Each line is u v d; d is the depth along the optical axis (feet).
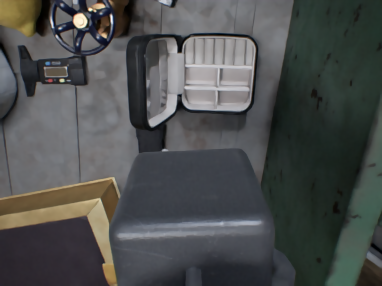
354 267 0.717
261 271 0.204
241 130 1.548
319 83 0.922
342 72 0.769
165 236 0.194
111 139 1.617
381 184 0.643
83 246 1.576
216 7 1.366
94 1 1.395
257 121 1.527
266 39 1.396
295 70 1.194
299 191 1.006
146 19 1.396
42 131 1.631
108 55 1.472
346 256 0.709
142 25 1.415
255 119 1.524
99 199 1.473
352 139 0.684
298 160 1.048
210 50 1.336
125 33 1.432
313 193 0.883
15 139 1.659
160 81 1.272
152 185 0.236
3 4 1.217
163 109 1.359
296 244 0.983
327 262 0.745
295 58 1.211
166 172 0.254
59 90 1.548
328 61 0.868
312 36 1.029
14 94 1.533
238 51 1.329
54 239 1.576
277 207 1.257
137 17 1.405
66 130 1.608
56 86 1.543
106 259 1.591
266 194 1.478
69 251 1.594
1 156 1.690
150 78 1.210
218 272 0.204
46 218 1.534
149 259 0.201
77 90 1.542
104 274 1.629
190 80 1.449
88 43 1.460
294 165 1.086
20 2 1.237
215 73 1.430
